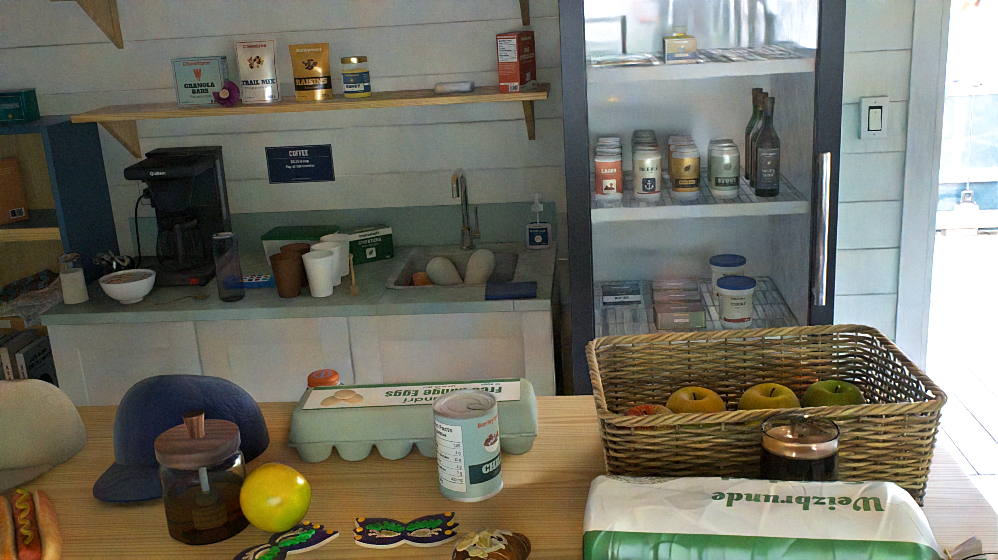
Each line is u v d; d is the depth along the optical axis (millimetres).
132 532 1091
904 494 836
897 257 2871
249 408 1250
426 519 1067
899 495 827
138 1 2835
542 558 994
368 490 1151
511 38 2558
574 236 2263
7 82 2936
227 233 2522
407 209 2934
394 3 2779
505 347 2469
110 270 2687
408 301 2442
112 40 2835
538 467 1181
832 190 2185
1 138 2973
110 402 2604
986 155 6243
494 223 2925
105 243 2972
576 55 2146
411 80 2837
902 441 1003
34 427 1234
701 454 1010
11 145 2977
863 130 2746
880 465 1015
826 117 2141
